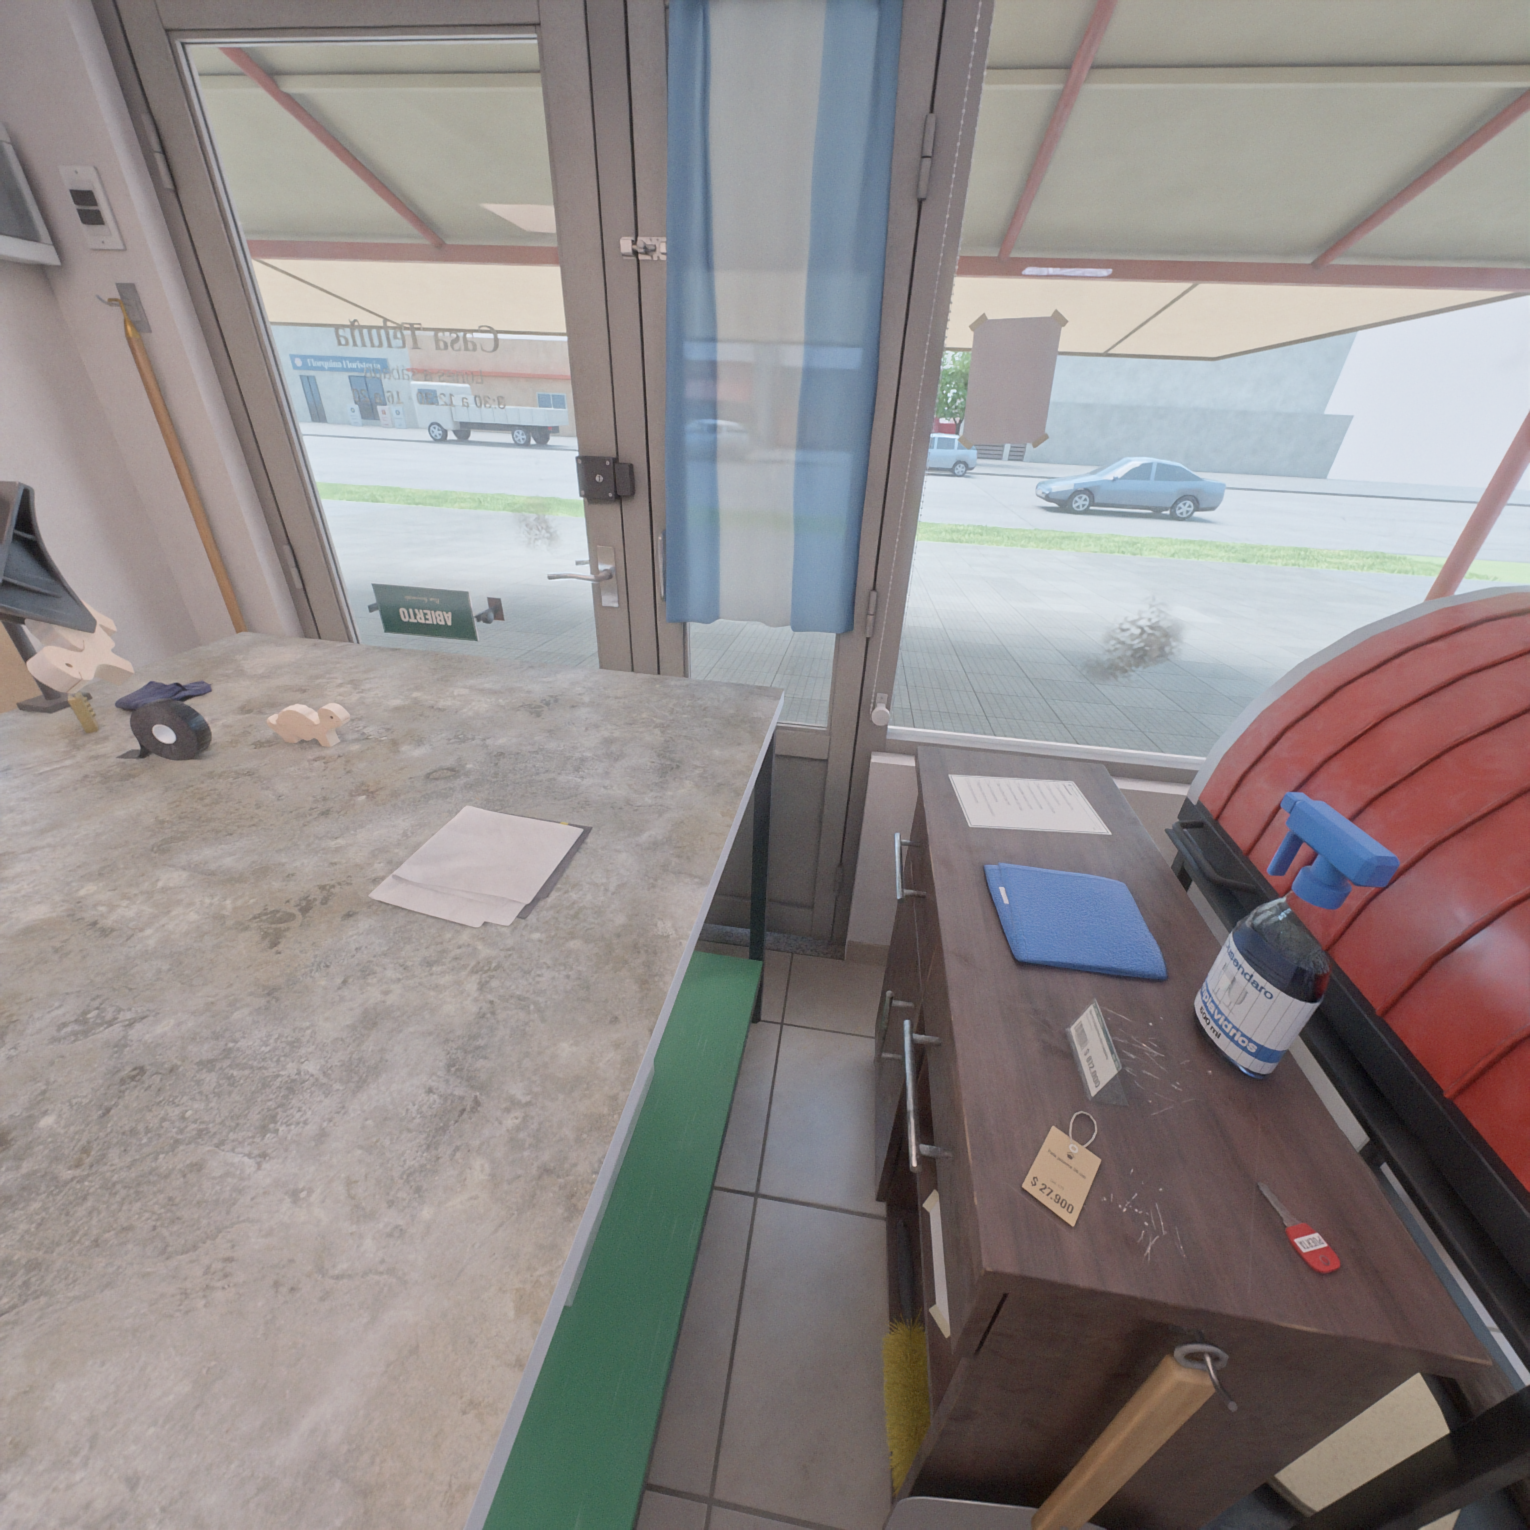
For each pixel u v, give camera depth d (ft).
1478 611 2.317
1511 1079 1.527
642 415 4.018
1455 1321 1.403
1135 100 7.432
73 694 2.937
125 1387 1.071
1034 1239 1.508
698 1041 4.194
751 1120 4.489
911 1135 2.077
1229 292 11.442
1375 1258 1.504
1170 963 2.302
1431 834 1.889
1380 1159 3.853
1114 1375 1.715
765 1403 3.217
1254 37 6.561
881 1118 3.908
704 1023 4.318
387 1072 1.584
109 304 3.853
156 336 4.055
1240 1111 1.814
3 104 3.568
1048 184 8.911
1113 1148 1.705
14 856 2.228
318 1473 0.995
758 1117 4.511
